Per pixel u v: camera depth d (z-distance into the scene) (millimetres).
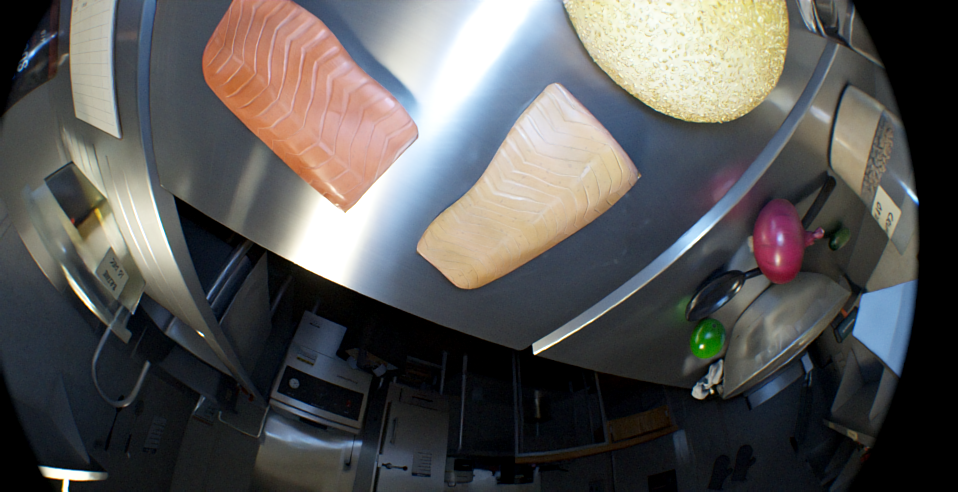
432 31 104
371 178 145
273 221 195
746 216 146
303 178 153
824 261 153
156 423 664
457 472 1662
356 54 112
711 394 436
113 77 74
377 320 1451
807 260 162
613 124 126
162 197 202
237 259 591
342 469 1589
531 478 1837
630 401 1995
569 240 186
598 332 273
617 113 121
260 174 164
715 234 165
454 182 163
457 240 181
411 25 102
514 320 260
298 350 1523
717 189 137
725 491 623
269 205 183
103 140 119
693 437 1195
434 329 2023
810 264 165
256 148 150
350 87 115
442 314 261
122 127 117
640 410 1841
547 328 269
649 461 1436
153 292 384
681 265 193
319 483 1408
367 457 1514
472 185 163
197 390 699
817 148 71
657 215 162
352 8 95
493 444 2015
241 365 738
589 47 85
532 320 259
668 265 196
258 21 84
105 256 191
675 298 227
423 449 1540
